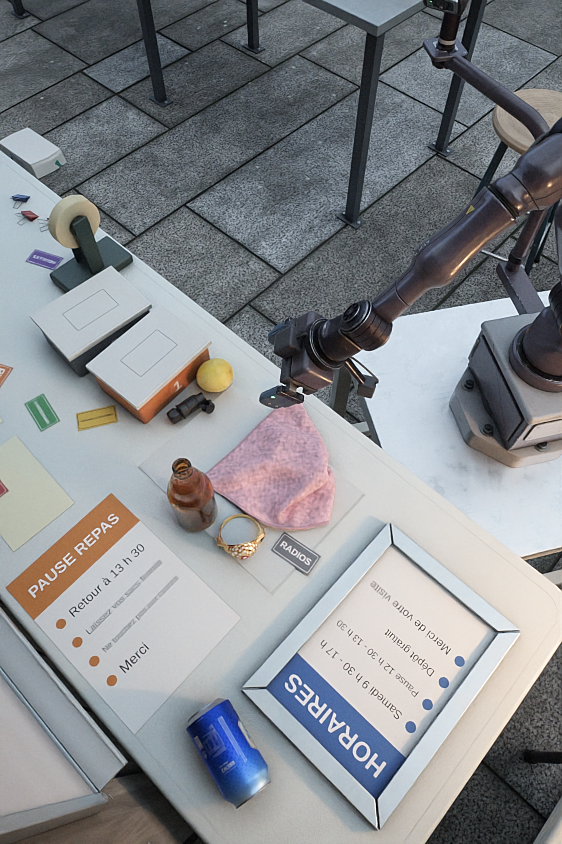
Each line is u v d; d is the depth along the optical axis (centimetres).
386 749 79.1
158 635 86.4
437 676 83.6
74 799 51.6
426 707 81.6
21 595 88.9
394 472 99.6
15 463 99.5
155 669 84.1
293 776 77.9
